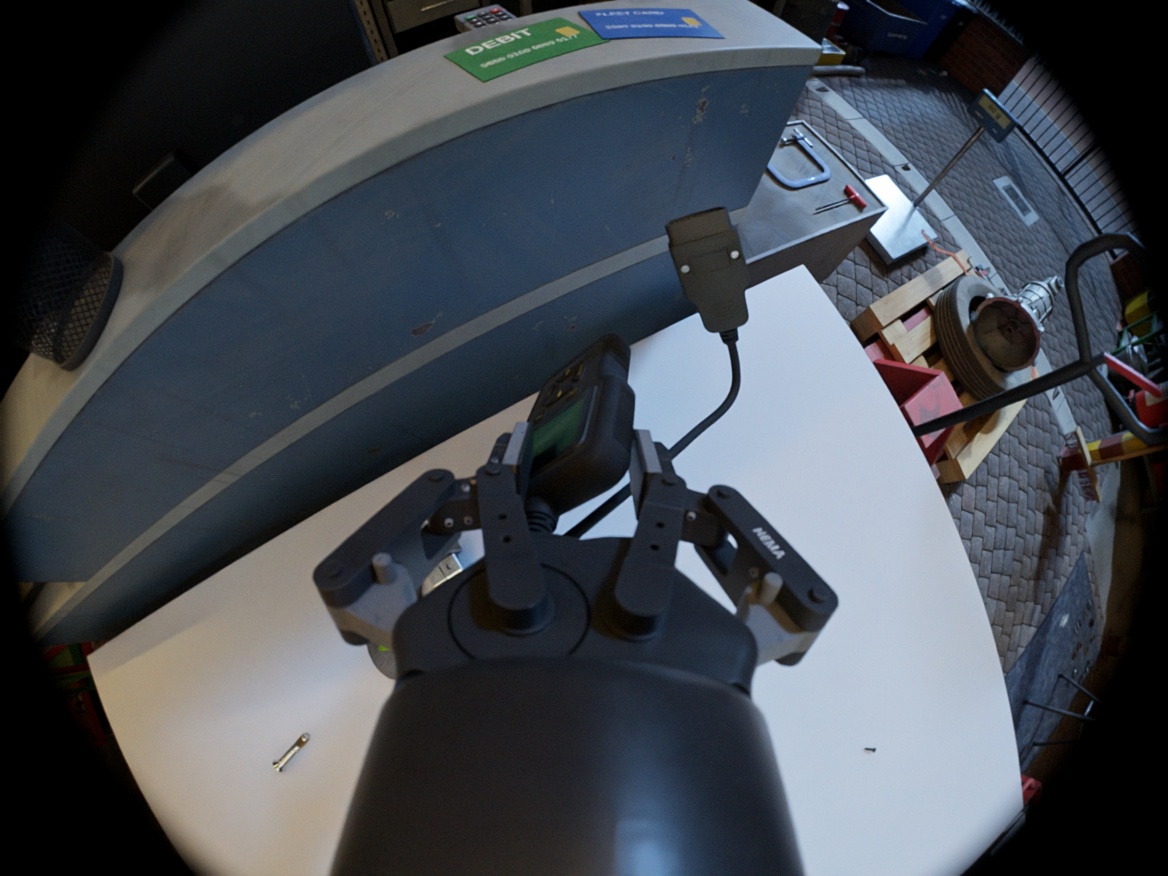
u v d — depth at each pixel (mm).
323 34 176
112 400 159
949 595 422
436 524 129
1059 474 1306
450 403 478
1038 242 1720
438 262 260
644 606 78
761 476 466
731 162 300
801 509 456
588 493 154
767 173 941
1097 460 1077
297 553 438
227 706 377
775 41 187
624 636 79
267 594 423
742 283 201
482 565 97
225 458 298
